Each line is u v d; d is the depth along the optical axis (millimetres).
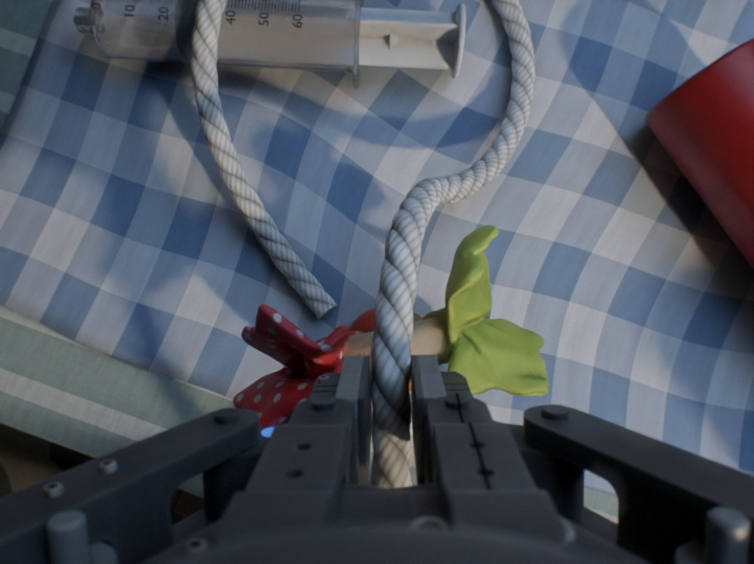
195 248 286
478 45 304
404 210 189
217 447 112
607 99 301
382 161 294
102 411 275
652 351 282
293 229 289
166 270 284
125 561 98
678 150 269
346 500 92
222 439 113
